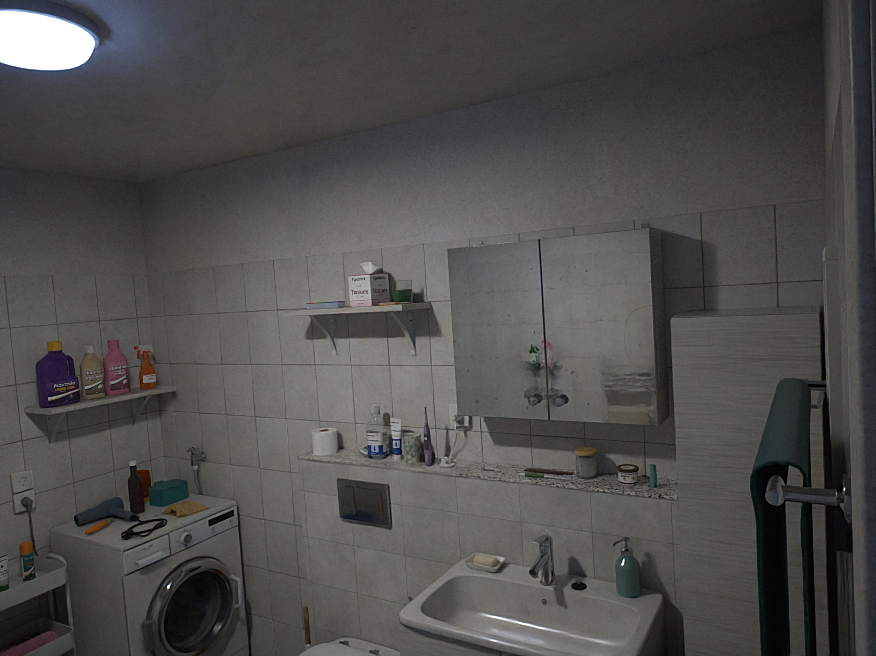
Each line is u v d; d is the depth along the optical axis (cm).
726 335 164.3
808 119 178.7
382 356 261.3
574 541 207.8
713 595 171.5
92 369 295.1
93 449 309.1
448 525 232.5
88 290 308.9
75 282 303.6
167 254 326.4
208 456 322.9
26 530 282.2
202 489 327.6
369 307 237.3
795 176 181.5
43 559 278.9
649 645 175.9
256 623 315.3
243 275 298.9
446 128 237.6
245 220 295.6
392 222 253.7
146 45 159.5
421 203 246.0
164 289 329.3
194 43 160.2
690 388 169.9
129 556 261.0
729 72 187.8
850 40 39.0
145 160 283.3
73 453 300.8
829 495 62.6
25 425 282.9
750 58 184.7
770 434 82.3
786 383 115.7
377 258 258.3
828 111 133.0
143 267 335.1
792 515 160.1
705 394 168.1
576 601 195.5
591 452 209.9
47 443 290.8
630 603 187.4
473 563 220.1
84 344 306.6
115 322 320.4
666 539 192.5
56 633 268.3
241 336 302.9
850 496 60.4
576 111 212.1
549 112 216.8
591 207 212.3
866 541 40.7
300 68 182.5
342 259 267.6
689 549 173.7
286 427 293.0
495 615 208.5
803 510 68.5
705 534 171.2
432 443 252.4
